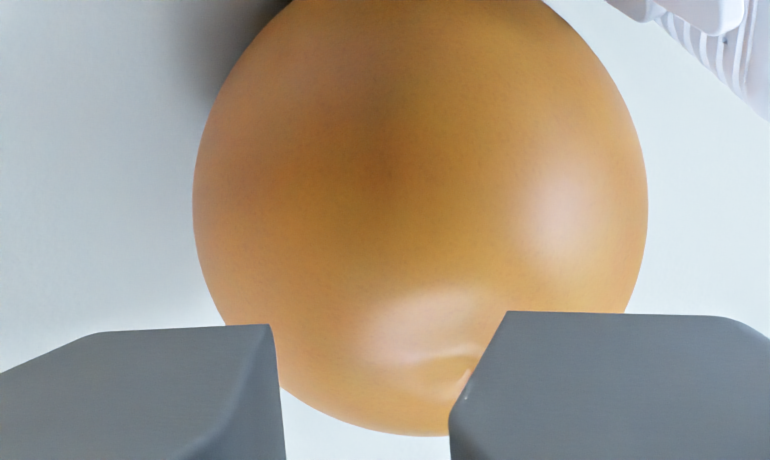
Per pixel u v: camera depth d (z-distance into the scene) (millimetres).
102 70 234
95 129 239
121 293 256
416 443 306
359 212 211
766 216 321
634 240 225
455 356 217
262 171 216
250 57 226
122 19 232
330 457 297
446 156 210
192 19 237
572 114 217
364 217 211
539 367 126
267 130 217
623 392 121
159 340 137
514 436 113
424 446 308
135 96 239
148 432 118
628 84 285
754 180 314
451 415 117
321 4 223
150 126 243
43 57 229
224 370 129
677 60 288
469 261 211
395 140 211
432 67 213
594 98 221
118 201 247
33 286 248
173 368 130
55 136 236
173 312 263
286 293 216
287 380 226
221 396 124
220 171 222
